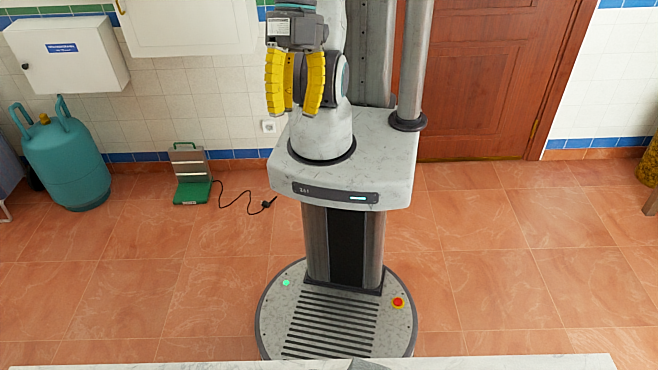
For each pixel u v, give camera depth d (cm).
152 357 170.9
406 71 91.5
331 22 81.4
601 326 173.7
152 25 171.4
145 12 168.0
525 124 232.9
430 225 215.7
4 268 205.6
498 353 167.1
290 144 96.9
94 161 220.8
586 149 242.9
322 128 87.3
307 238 148.0
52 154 203.4
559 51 205.3
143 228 221.1
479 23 196.2
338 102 84.9
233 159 247.1
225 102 222.7
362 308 155.1
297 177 90.1
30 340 178.0
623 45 203.3
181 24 171.2
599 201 223.6
